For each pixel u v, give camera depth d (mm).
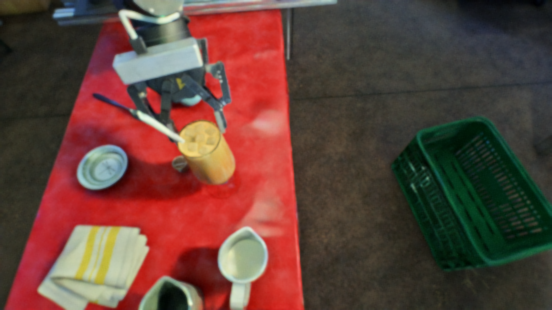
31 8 1899
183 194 560
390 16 1932
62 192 560
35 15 1911
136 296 477
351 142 1478
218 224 533
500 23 1907
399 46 1801
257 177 578
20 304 470
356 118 1547
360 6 1978
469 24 1901
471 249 989
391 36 1843
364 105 1587
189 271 496
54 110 1557
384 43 1813
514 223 1290
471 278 1183
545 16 1943
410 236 1260
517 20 1922
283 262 503
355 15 1934
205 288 483
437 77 1685
